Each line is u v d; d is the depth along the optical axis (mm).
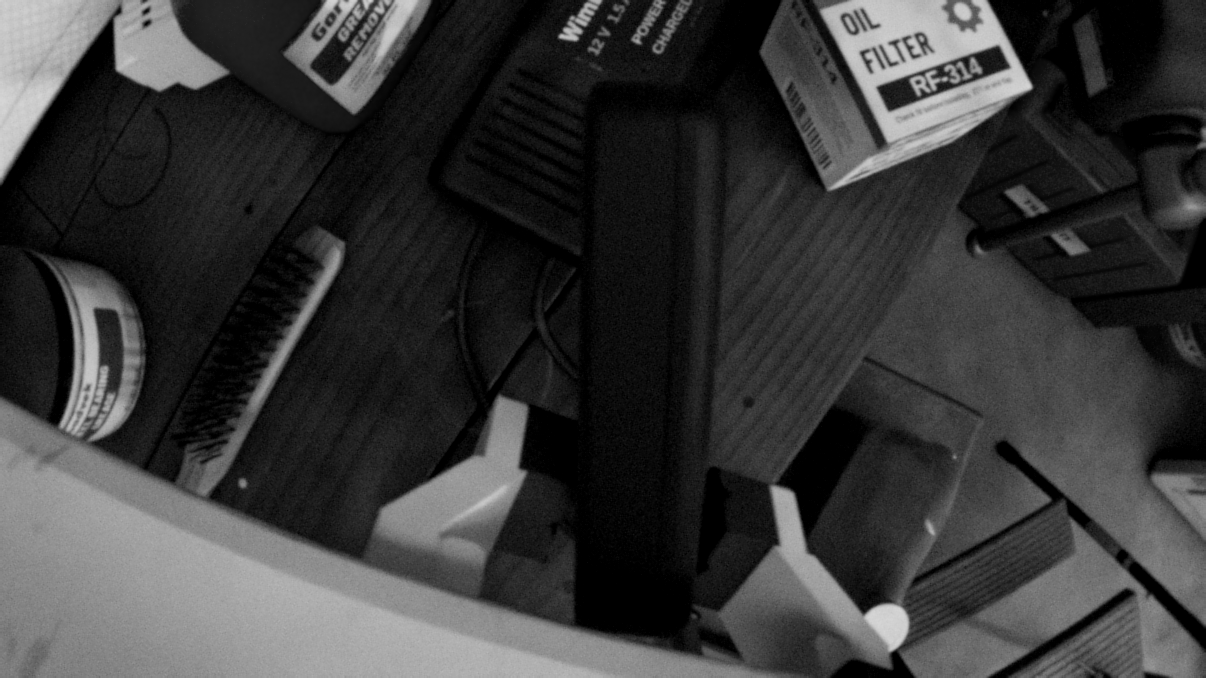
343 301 386
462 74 385
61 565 55
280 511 387
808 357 373
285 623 62
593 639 75
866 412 839
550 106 325
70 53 353
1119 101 275
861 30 277
